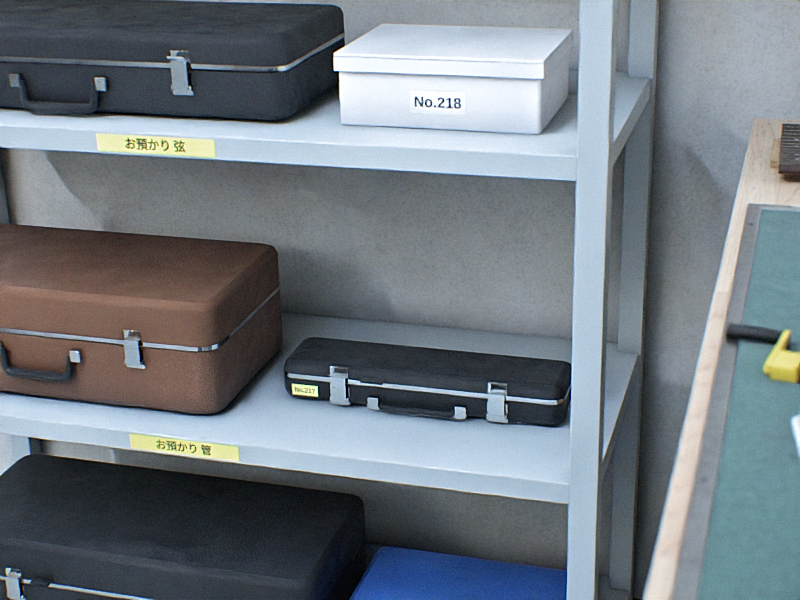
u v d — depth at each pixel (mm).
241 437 1828
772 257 1314
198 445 1829
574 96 1802
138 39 1708
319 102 1806
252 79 1682
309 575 1956
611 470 2182
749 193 1521
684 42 1905
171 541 2050
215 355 1851
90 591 2047
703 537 847
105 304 1855
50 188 2291
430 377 1851
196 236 2244
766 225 1403
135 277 1922
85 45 1731
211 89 1703
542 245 2076
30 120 1754
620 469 2130
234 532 2070
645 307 2050
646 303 2062
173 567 1990
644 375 2106
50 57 1751
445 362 1888
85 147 1712
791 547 836
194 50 1690
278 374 2013
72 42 1734
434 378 1849
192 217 2233
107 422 1880
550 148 1567
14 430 1911
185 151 1673
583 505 1693
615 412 1869
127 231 2279
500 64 1601
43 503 2166
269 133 1662
